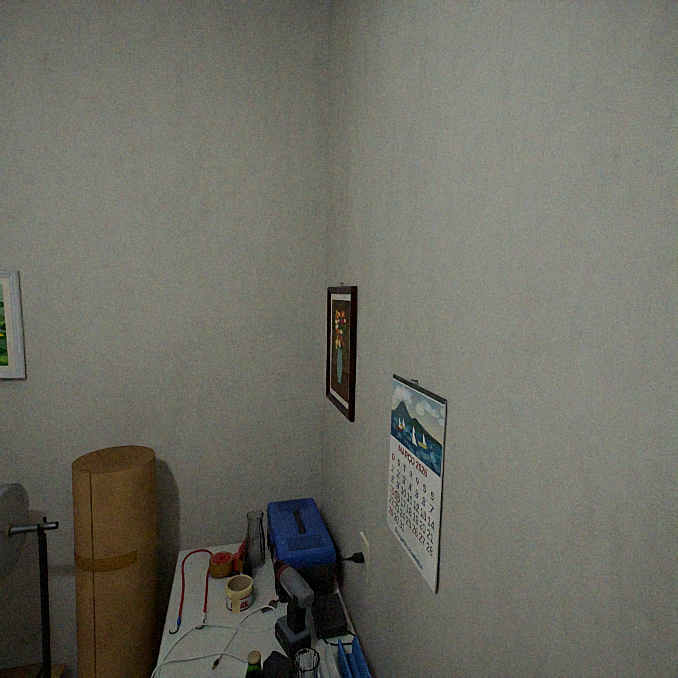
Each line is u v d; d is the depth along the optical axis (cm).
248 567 161.8
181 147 168.0
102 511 147.9
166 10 161.6
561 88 55.3
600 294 49.5
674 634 42.4
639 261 45.0
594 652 51.4
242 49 169.3
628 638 47.1
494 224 68.7
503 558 67.5
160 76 163.5
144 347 173.2
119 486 148.8
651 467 44.0
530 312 60.7
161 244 170.3
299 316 187.0
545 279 57.8
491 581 70.7
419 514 94.6
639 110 45.1
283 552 150.4
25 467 168.2
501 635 68.5
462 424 78.5
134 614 156.9
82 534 149.7
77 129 159.1
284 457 193.0
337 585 161.4
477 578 74.6
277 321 185.0
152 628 165.1
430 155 90.0
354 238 143.8
